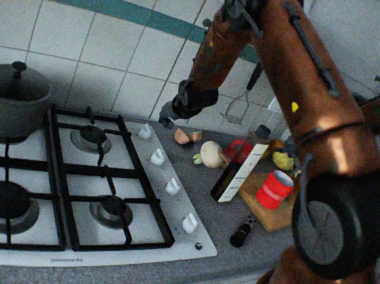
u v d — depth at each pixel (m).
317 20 0.729
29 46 0.800
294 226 0.353
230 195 0.910
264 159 1.282
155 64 0.998
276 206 0.964
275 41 0.383
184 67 1.047
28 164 0.678
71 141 0.832
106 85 0.977
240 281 0.855
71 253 0.569
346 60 0.852
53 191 0.631
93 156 0.826
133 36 0.909
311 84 0.342
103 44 0.888
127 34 0.898
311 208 0.323
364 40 0.831
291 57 0.362
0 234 0.519
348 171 0.302
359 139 0.307
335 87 0.326
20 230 0.547
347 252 0.277
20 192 0.591
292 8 0.372
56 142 0.763
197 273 0.675
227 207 0.918
